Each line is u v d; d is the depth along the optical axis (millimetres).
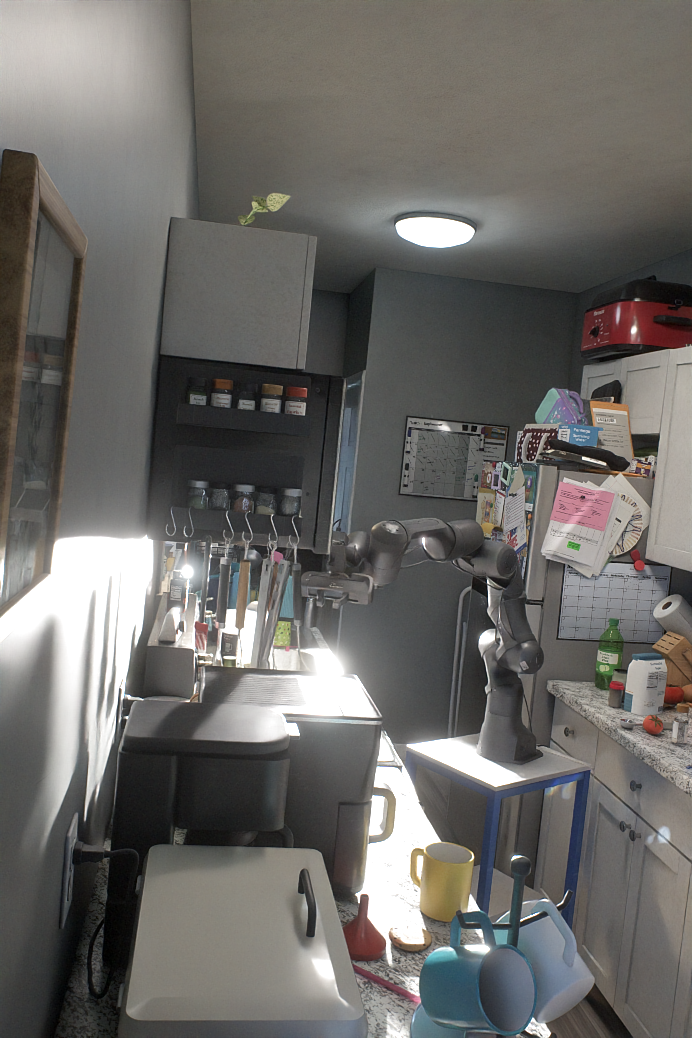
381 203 3615
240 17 2149
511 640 2772
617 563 3319
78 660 1056
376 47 2237
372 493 4938
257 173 3375
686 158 2790
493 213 3603
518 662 2750
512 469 3532
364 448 4911
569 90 2379
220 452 2081
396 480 4952
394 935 1409
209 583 3795
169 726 1304
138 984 916
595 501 3258
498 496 3659
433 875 1491
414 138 2846
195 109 2780
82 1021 1152
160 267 1858
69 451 851
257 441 2098
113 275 1075
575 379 4950
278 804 1285
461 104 2541
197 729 1303
